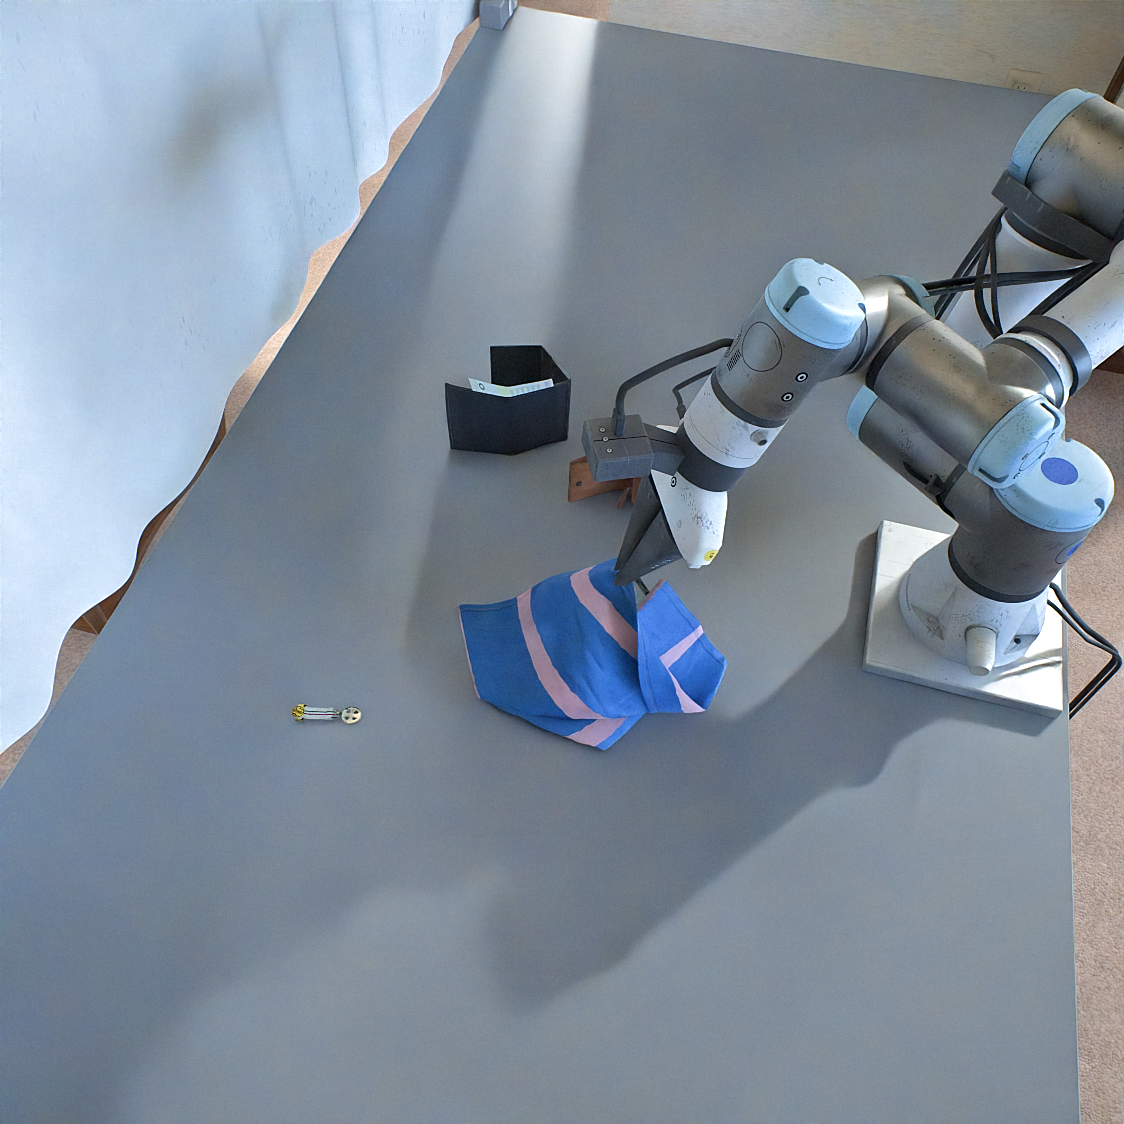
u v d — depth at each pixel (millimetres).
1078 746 1715
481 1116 748
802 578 1030
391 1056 769
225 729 916
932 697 957
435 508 1067
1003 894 854
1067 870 867
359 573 1017
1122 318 681
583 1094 758
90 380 895
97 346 886
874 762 918
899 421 893
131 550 1008
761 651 980
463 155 1423
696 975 808
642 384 1180
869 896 849
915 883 856
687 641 936
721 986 804
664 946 820
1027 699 942
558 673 899
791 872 858
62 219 802
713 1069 771
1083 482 823
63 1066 760
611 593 883
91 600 979
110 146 832
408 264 1288
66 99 772
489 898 837
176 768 894
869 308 690
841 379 1195
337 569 1019
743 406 691
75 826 862
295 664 956
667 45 1603
